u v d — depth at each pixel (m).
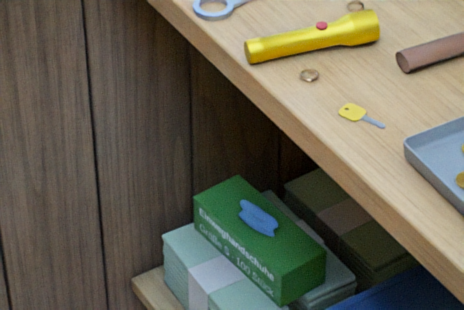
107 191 2.018
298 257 1.949
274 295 1.961
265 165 2.180
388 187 1.350
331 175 1.418
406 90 1.470
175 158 2.058
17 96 1.825
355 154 1.389
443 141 1.398
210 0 1.600
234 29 1.559
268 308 1.964
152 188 2.067
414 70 1.497
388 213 1.343
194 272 2.019
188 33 1.601
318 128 1.422
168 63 1.942
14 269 2.002
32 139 1.882
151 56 1.917
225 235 2.013
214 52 1.558
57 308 2.099
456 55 1.503
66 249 2.038
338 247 2.093
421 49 1.489
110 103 1.924
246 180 2.175
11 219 1.943
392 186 1.351
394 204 1.332
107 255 2.095
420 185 1.352
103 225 2.055
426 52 1.487
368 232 2.083
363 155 1.388
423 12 1.582
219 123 2.068
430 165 1.371
